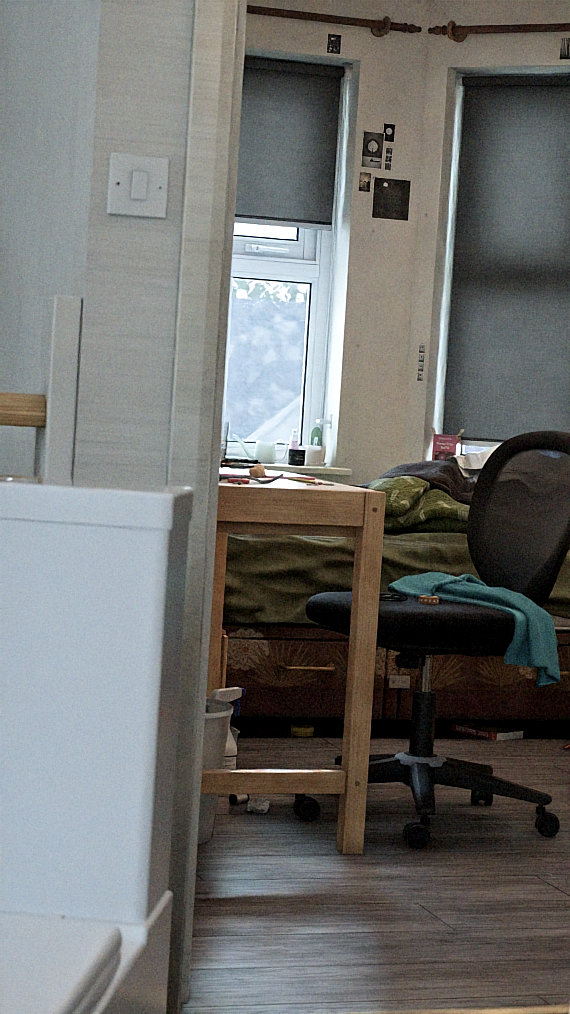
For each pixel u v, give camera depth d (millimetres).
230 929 3591
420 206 7324
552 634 4501
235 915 3688
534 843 4446
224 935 3549
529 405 7285
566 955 3555
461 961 3477
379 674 5638
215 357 2919
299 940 3547
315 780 4202
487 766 4830
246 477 4243
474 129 7351
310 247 7420
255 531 4165
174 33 2877
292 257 7402
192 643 2937
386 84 7260
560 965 3490
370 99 7246
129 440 2901
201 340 2904
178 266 2901
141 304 2891
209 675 5318
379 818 4608
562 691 5808
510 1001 3262
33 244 3262
